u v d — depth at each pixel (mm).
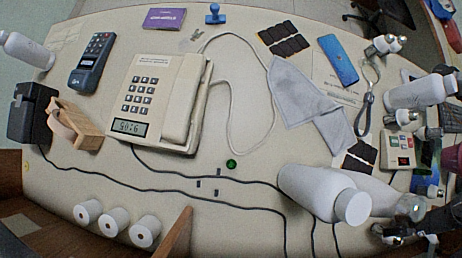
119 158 371
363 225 357
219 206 365
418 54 843
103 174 365
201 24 387
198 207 365
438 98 197
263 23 386
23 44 247
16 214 261
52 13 897
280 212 359
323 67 379
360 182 209
